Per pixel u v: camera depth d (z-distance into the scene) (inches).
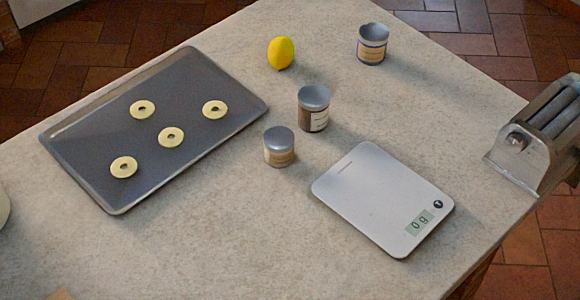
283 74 54.85
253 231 44.89
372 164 47.89
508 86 104.07
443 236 44.81
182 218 45.50
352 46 57.21
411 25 113.44
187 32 111.50
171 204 46.24
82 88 102.74
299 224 45.30
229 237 44.56
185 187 47.21
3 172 47.87
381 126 51.24
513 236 86.10
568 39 111.55
